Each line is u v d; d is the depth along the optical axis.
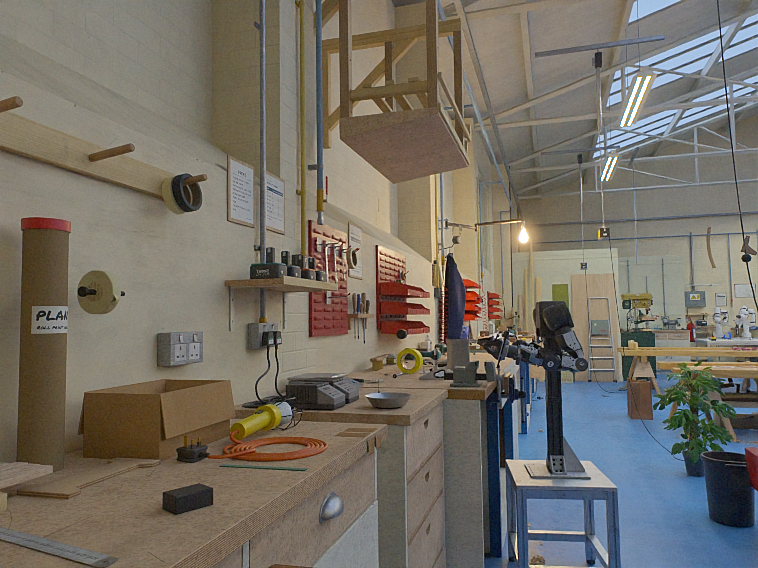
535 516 3.436
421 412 1.773
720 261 14.089
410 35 3.347
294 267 1.949
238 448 1.213
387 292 3.436
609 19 6.950
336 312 2.746
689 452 4.217
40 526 0.786
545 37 6.893
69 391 1.242
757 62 10.223
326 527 1.156
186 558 0.676
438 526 2.072
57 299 1.087
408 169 3.242
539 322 2.627
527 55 6.853
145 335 1.477
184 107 2.171
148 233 1.499
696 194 14.315
